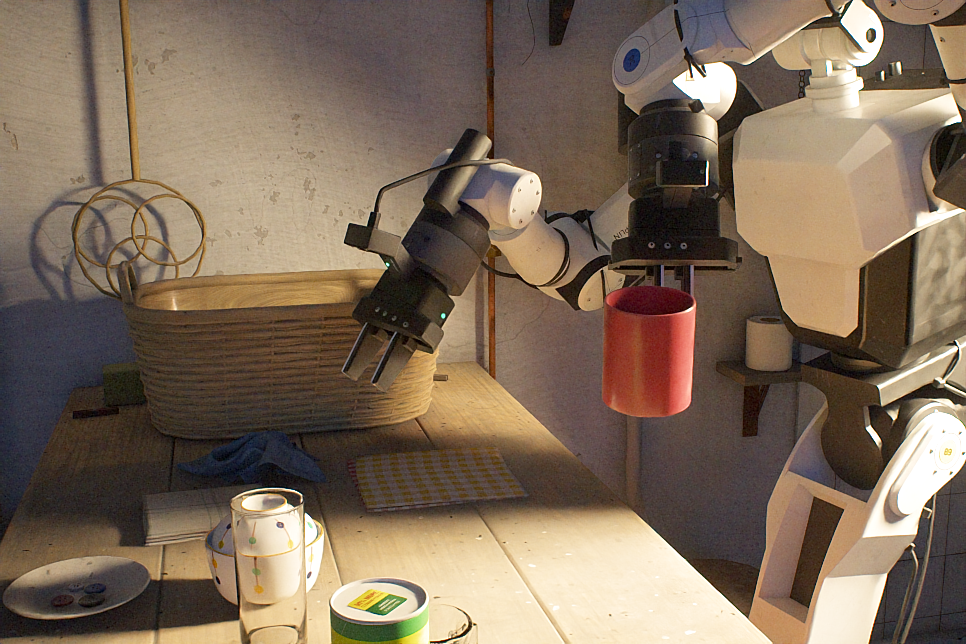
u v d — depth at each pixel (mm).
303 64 1968
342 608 711
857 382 1301
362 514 1348
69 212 1919
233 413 1633
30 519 1343
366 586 743
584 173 2136
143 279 1972
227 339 1595
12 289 1921
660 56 1020
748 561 2399
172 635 1044
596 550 1232
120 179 1929
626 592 1126
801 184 1218
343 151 2016
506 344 2163
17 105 1867
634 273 1064
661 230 1024
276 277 1915
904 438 1305
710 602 1101
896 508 1288
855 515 1298
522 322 2163
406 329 1126
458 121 2057
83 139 1903
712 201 1027
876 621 2497
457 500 1375
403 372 1690
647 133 1037
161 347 1597
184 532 1265
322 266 2047
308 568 1083
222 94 1944
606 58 2102
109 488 1449
